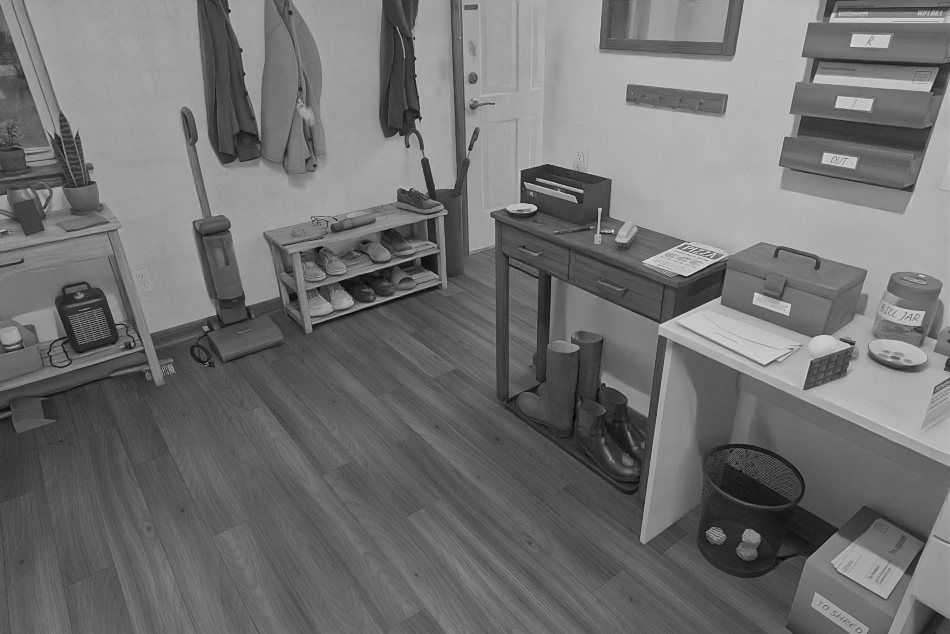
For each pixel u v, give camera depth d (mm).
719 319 1517
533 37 3707
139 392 2678
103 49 2478
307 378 2740
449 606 1699
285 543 1912
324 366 2826
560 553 1849
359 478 2160
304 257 3124
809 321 1442
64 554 1902
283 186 3110
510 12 3543
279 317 3276
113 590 1780
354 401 2574
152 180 2748
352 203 3373
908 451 1515
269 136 2879
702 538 1813
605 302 2292
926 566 1185
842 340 1405
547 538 1901
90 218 2418
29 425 2460
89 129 2544
